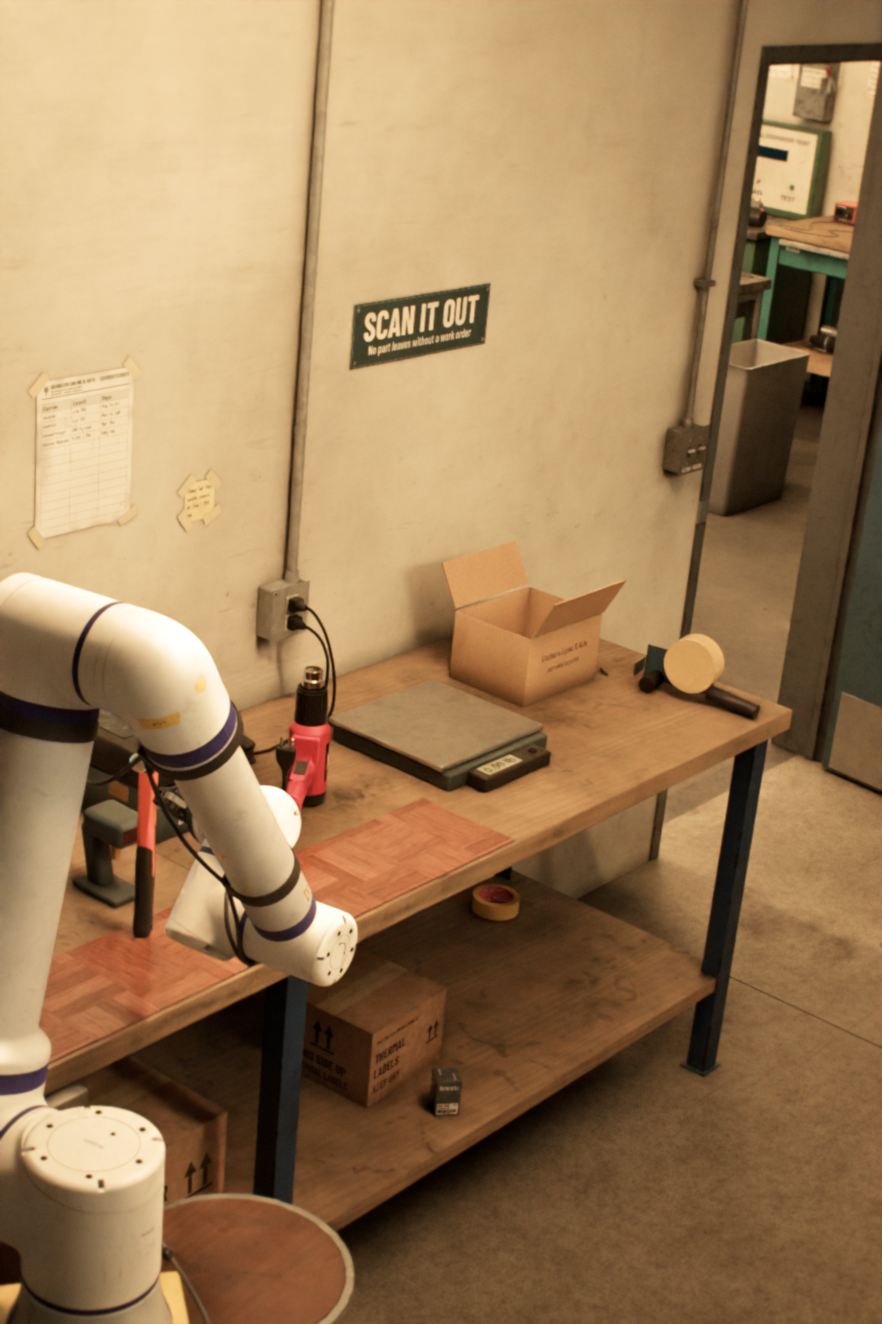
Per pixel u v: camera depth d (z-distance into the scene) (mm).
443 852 3586
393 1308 3822
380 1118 3953
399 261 4040
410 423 4224
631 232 4616
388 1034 3961
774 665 7030
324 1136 3883
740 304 8936
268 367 3848
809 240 9848
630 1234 4088
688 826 5818
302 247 3818
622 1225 4112
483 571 4353
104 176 3402
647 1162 4317
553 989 4452
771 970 5107
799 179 10474
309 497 4054
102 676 2206
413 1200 4129
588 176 4427
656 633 5254
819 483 6078
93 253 3436
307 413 3934
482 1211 4116
